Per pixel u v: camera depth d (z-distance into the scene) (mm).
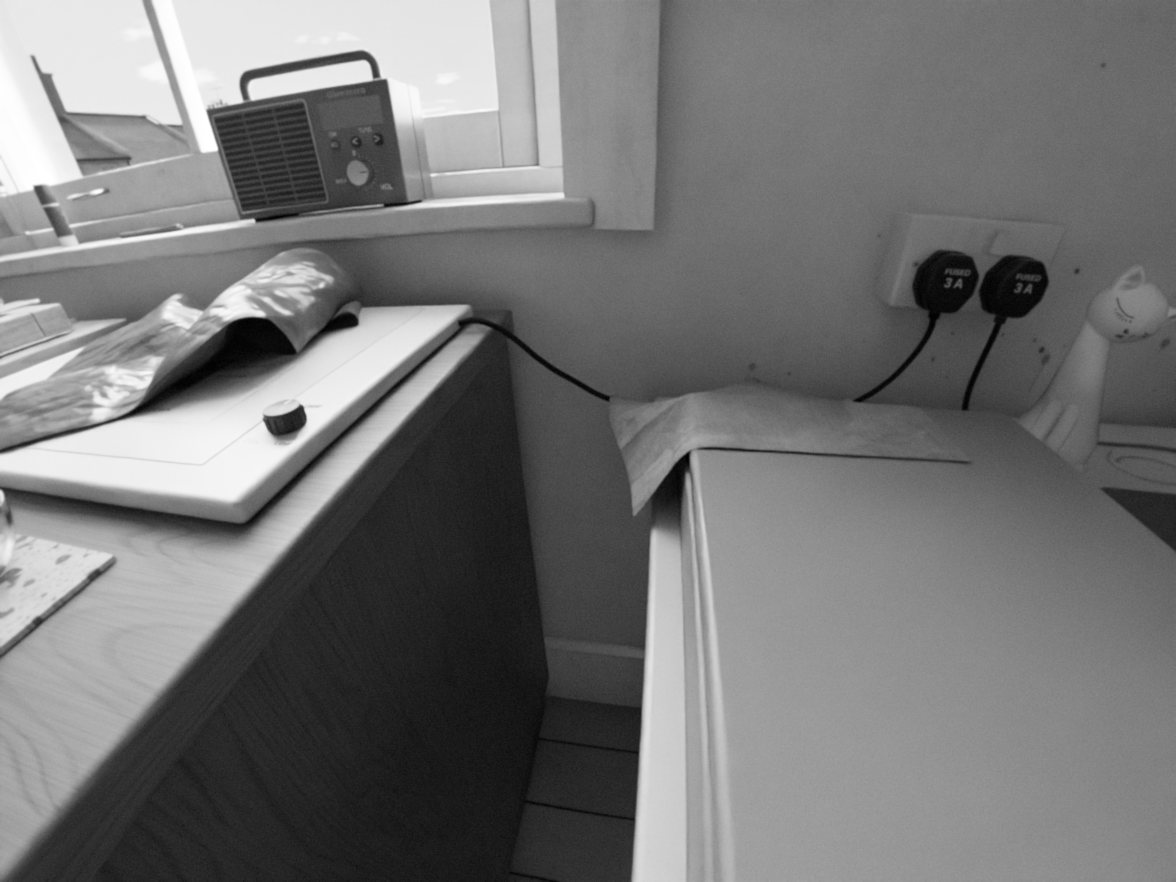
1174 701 134
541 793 785
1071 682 147
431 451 339
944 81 327
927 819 118
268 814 182
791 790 130
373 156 450
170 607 157
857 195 389
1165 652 151
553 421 587
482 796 494
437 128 534
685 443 311
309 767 210
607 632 820
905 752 135
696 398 357
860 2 311
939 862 108
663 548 314
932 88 332
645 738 207
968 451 283
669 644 250
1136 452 379
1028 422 362
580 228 437
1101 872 99
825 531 228
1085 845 105
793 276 441
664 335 500
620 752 843
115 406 277
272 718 187
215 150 585
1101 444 392
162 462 218
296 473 227
